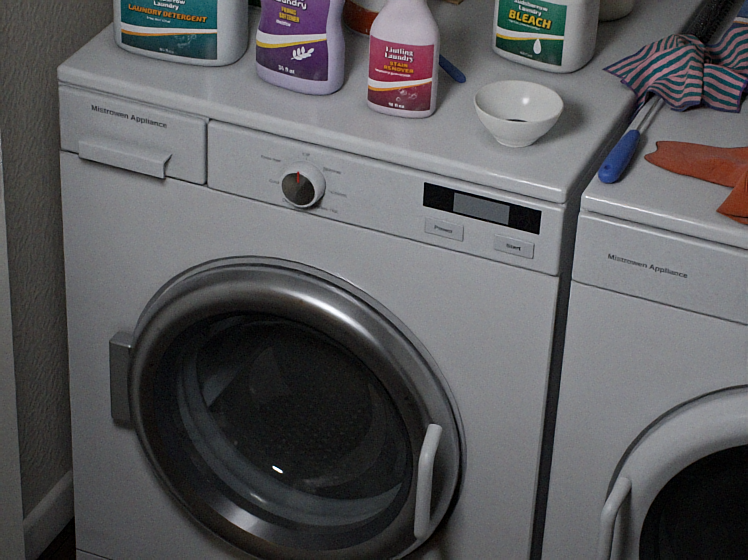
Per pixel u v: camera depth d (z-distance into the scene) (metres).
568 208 2.598
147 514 3.112
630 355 2.651
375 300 2.772
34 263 3.233
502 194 2.606
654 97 2.773
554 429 2.827
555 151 2.644
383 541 2.899
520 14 2.792
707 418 2.610
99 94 2.772
